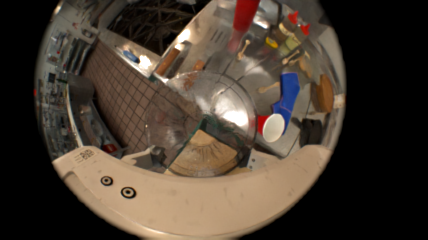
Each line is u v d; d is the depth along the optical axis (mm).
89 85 1463
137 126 1353
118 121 1442
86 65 2091
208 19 380
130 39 500
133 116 1391
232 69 330
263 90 274
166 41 508
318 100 199
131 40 496
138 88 1442
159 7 511
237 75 324
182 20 443
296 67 270
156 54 402
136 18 554
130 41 456
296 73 266
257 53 320
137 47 434
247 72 300
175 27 514
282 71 287
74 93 1018
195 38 374
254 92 304
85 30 1421
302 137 210
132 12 572
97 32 605
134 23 561
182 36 388
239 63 329
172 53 332
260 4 273
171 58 329
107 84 1631
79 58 1771
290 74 273
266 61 308
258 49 321
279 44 302
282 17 250
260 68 310
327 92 141
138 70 409
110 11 567
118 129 1421
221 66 339
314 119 198
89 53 2086
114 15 623
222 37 341
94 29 667
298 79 260
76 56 1490
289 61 282
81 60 1733
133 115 1393
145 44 451
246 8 216
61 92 2072
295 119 242
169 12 484
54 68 822
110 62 1716
